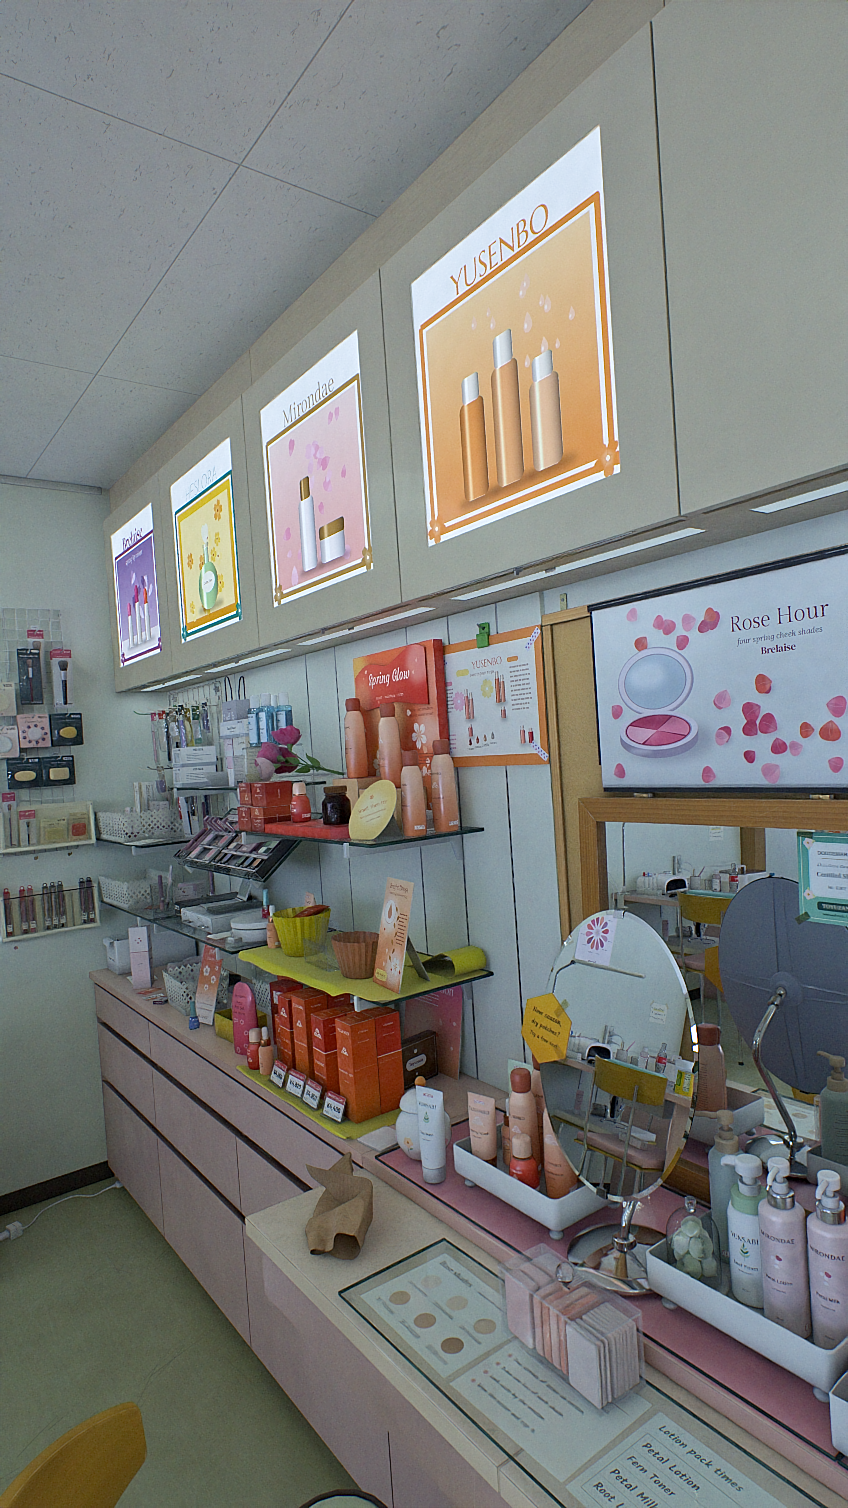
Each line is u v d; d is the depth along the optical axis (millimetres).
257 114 1335
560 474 1243
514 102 1301
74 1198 2901
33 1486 913
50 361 2094
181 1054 2301
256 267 1751
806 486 984
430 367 1473
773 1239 939
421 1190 1369
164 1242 2597
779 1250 935
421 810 1647
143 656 2815
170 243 1651
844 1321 899
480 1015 1784
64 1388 2011
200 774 2594
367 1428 1592
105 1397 1974
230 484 2171
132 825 2771
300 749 2356
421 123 1378
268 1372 2019
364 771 1956
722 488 1024
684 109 1030
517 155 1262
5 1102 2839
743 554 1230
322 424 1781
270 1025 2265
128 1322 2235
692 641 1285
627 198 1107
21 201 1501
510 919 1685
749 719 1216
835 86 885
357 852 1634
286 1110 1749
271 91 1291
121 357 2097
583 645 1480
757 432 982
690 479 1059
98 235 1611
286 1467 1746
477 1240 1247
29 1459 1810
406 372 1521
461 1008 1818
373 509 1638
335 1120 1651
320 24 1178
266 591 2034
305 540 1874
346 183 1511
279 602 1995
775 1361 909
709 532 1183
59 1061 2942
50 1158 2919
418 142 1420
